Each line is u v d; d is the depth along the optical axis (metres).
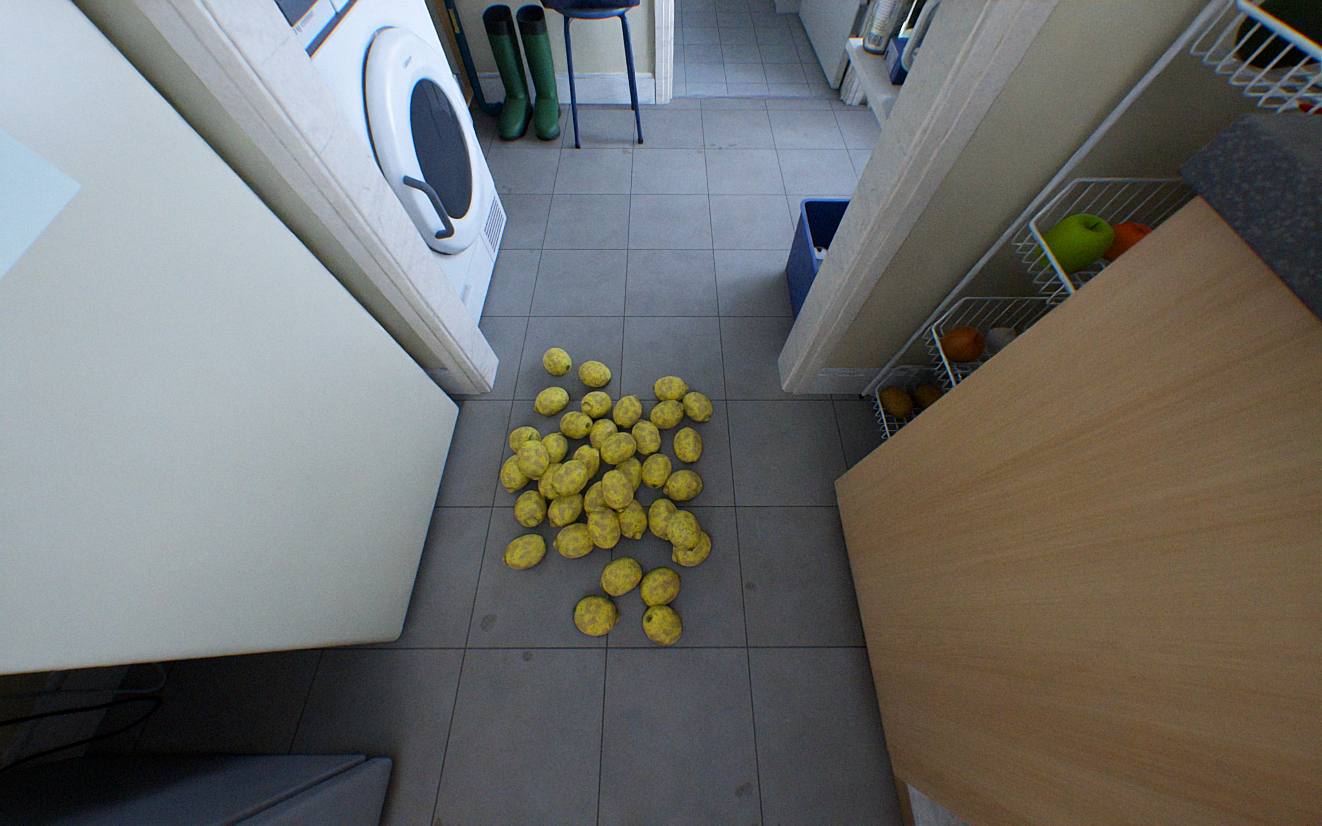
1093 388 0.366
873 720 0.836
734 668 0.877
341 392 0.696
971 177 0.625
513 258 1.448
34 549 0.355
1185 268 0.302
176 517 0.459
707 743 0.818
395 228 0.757
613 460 1.001
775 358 1.254
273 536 0.574
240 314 0.529
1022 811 0.437
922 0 0.813
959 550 0.530
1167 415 0.312
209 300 0.492
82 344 0.384
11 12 0.342
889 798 0.780
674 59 2.132
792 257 1.329
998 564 0.468
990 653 0.480
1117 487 0.347
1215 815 0.285
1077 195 0.652
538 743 0.816
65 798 0.586
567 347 1.269
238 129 0.560
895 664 0.674
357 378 0.733
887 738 0.697
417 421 0.914
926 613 0.595
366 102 0.803
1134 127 0.562
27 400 0.351
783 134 1.817
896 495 0.671
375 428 0.779
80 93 0.383
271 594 0.571
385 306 0.878
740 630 0.911
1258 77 0.380
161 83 0.512
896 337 0.981
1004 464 0.460
